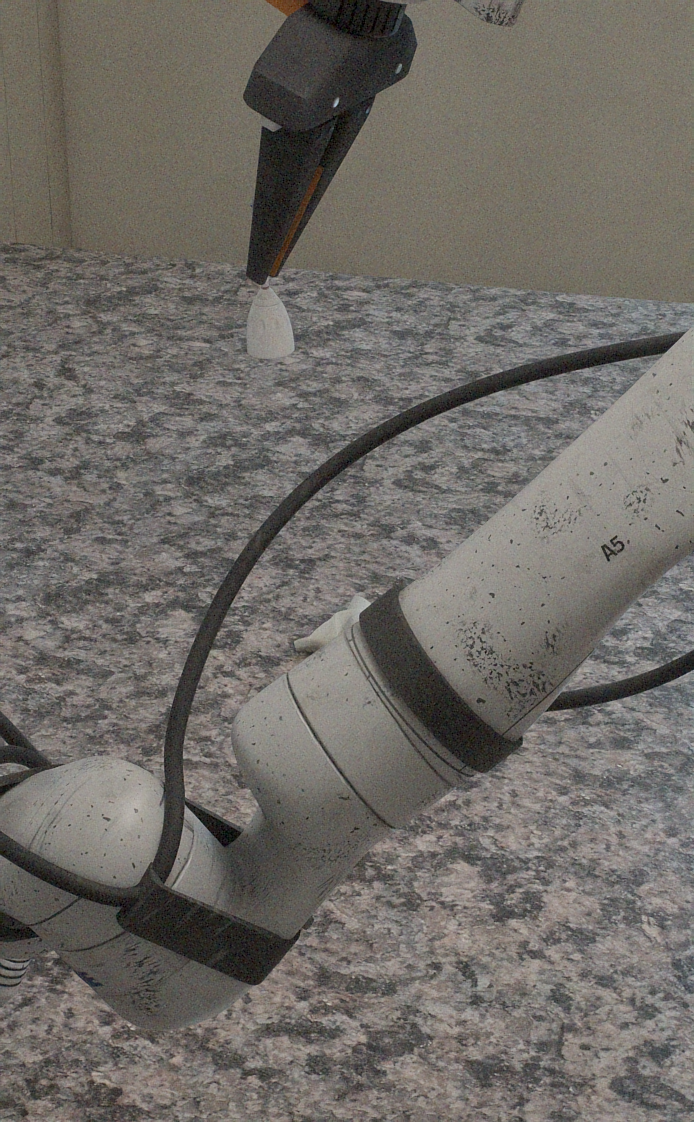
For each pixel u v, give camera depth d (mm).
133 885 923
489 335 2100
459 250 2659
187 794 1469
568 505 911
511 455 1887
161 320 2134
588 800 1461
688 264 2593
